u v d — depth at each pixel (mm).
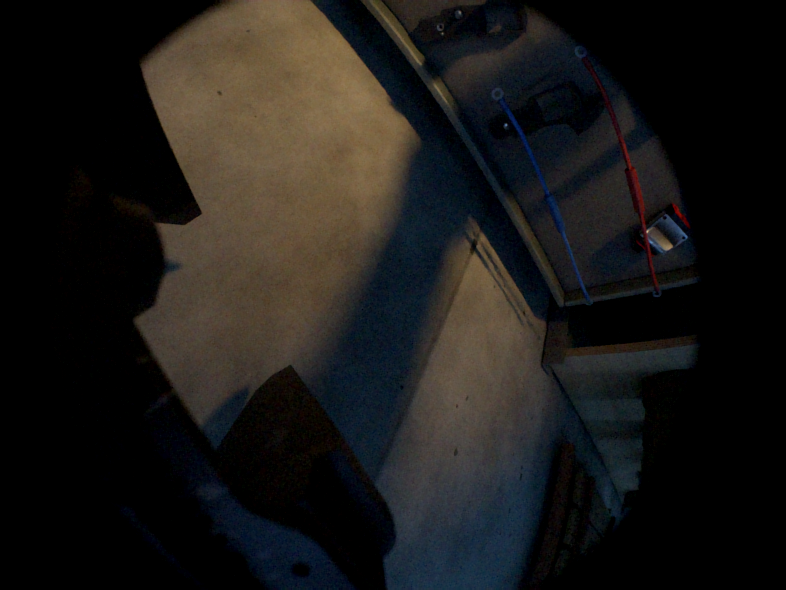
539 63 249
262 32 236
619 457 588
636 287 348
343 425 223
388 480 240
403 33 277
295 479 52
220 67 206
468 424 321
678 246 294
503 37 247
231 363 181
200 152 189
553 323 506
